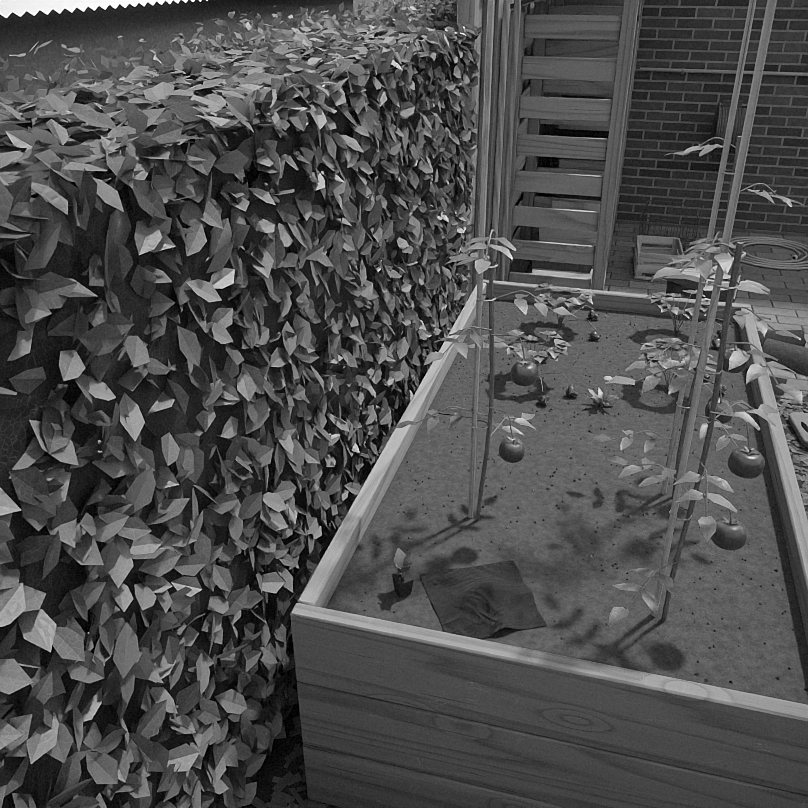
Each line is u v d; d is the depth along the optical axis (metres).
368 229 2.092
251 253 1.393
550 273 4.093
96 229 1.013
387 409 2.355
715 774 1.418
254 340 1.415
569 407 2.347
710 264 1.189
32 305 0.886
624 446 1.896
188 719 1.392
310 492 1.917
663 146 5.436
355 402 2.100
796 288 4.592
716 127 5.002
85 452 1.043
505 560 1.746
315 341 1.766
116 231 1.049
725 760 1.396
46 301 0.914
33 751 0.994
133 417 1.097
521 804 1.597
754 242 5.296
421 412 2.251
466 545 1.790
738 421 2.276
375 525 1.854
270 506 1.603
